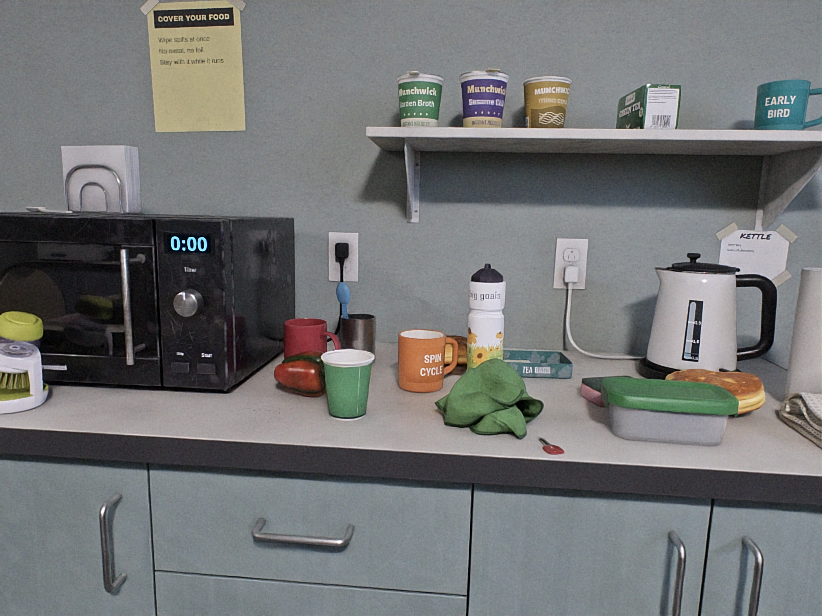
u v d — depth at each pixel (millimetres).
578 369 1157
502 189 1279
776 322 1270
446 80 1253
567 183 1264
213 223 886
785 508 736
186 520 820
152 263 905
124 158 1072
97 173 1092
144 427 800
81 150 1094
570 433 813
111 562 843
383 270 1334
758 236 1243
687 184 1241
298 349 1048
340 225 1326
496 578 790
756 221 1237
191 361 926
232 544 820
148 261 906
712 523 749
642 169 1244
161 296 913
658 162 1239
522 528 774
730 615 767
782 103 1036
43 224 912
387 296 1343
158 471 812
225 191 1338
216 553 825
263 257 1070
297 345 1047
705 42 1192
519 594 790
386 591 809
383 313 1350
